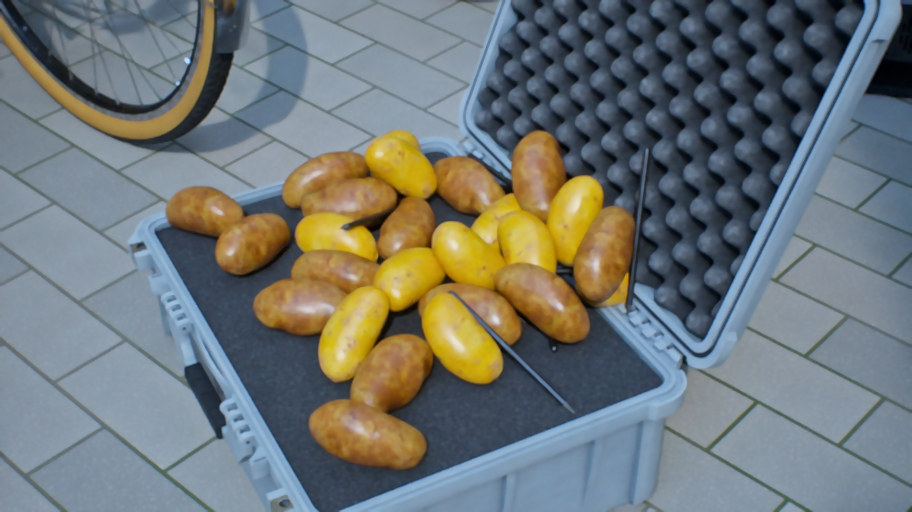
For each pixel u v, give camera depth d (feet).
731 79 4.081
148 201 5.904
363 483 3.880
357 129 6.381
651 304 4.377
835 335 5.168
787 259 5.555
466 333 4.121
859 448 4.683
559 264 4.676
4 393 4.918
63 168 6.117
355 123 6.424
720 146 4.170
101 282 5.443
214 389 4.381
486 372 4.135
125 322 5.241
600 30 4.683
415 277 4.317
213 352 4.294
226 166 6.127
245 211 4.975
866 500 4.489
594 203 4.476
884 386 4.936
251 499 4.499
